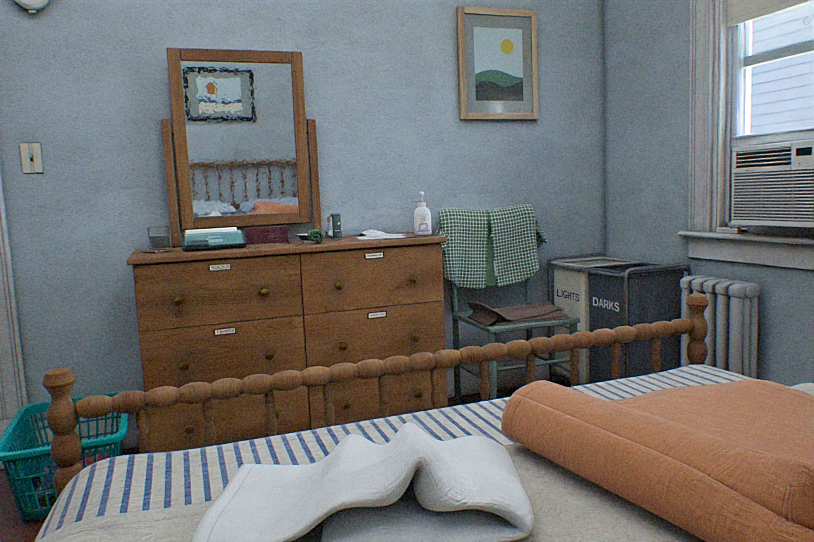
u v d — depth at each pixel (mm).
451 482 753
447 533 740
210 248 2381
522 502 761
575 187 3330
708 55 2649
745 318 2474
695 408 1107
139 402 1172
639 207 3148
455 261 2989
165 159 2594
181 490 984
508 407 1008
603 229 3413
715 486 709
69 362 2606
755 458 724
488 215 3051
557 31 3207
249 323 2374
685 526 723
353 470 789
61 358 2594
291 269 2407
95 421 2646
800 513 642
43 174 2510
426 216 2664
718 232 2652
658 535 756
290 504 818
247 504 834
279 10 2748
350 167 2919
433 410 1293
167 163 2598
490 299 3226
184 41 2634
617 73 3223
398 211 3017
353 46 2870
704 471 744
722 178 2682
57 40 2482
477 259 3040
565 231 3335
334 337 2489
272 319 2401
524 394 1042
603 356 2914
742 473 712
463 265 3017
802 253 2321
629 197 3212
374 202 2973
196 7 2637
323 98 2848
